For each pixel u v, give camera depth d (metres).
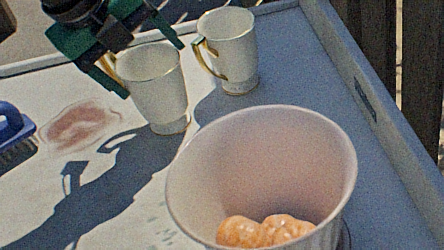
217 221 0.648
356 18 1.374
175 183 0.571
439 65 0.966
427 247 0.712
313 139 0.646
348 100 0.902
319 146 0.645
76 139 0.837
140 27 2.565
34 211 0.746
